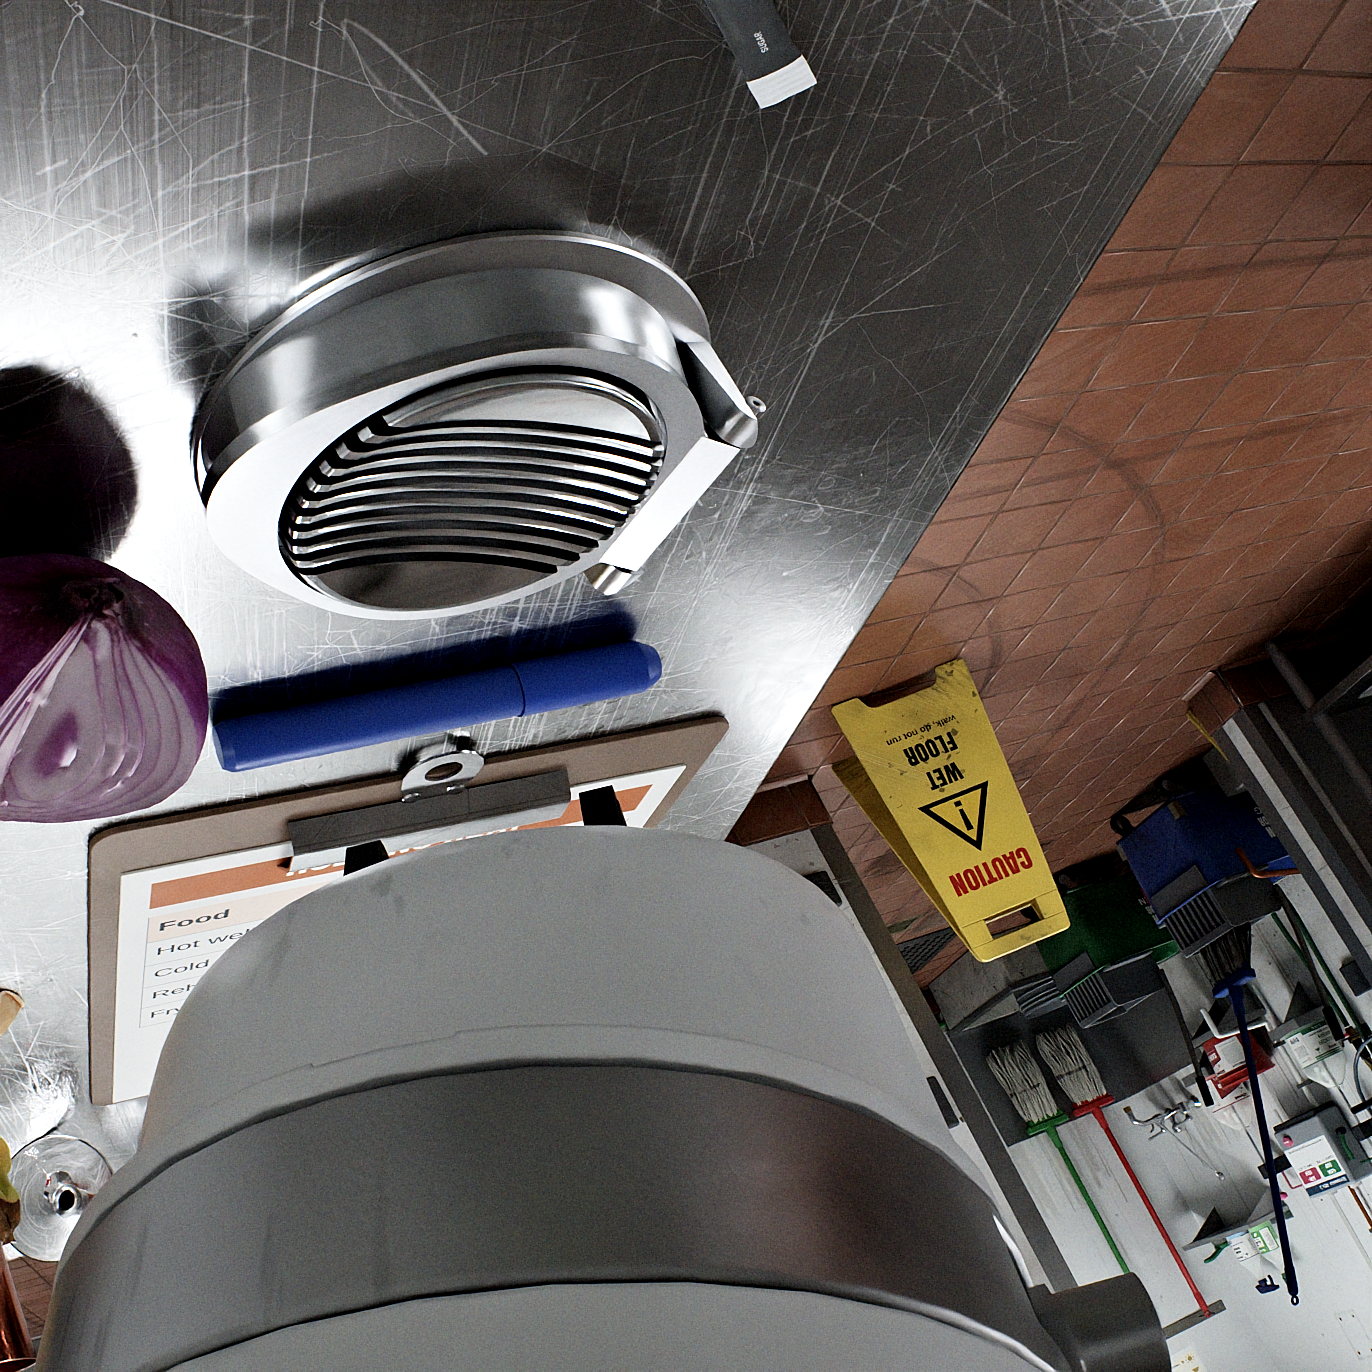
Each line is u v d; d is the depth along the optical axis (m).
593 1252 0.083
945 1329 0.087
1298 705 3.813
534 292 0.299
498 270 0.298
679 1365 0.076
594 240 0.304
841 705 3.032
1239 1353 5.745
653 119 0.282
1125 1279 0.110
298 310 0.290
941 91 0.302
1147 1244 5.931
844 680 2.942
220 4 0.223
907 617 2.786
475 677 0.452
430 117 0.261
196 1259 0.089
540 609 0.441
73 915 0.508
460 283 0.295
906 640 2.883
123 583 0.314
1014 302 0.385
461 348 0.289
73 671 0.308
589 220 0.302
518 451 0.327
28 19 0.211
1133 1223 5.970
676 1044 0.102
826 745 3.235
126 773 0.330
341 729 0.432
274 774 0.471
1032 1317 0.098
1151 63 0.316
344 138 0.258
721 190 0.308
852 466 0.432
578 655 0.465
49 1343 0.096
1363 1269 5.168
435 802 0.521
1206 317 2.184
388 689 0.443
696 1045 0.103
